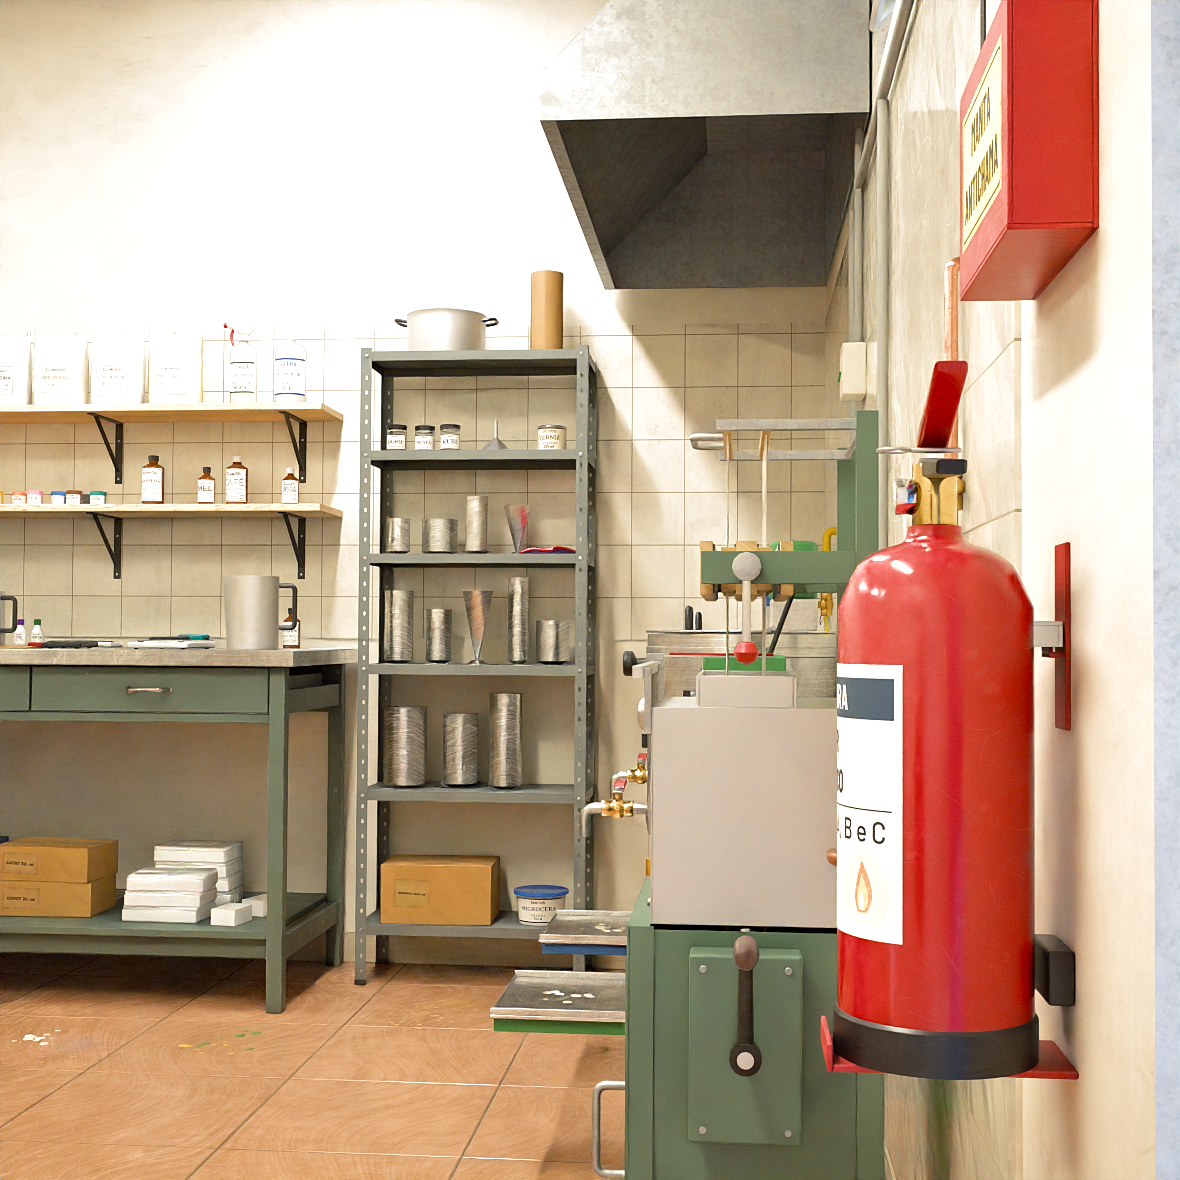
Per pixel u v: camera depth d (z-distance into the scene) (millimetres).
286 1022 3751
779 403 4377
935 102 1908
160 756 4527
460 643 4451
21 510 4331
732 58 2914
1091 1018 1078
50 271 4600
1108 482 1033
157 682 3886
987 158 1151
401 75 4514
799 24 2904
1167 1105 912
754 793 1708
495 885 4263
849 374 2937
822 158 4328
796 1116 1635
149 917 3968
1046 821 1237
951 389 1110
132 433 4556
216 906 4203
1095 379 1072
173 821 4518
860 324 2970
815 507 4360
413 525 4468
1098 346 1063
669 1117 1695
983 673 1107
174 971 4312
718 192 4353
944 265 1819
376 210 4510
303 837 4480
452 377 4469
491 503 4448
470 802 4436
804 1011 1684
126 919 3976
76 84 4608
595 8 4465
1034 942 1147
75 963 4409
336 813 4401
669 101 2924
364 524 4482
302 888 4476
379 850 4436
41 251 4604
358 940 4162
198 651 3846
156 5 4591
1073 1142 1134
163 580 4534
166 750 4526
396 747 4210
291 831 4483
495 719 4205
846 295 3489
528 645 4287
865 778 1133
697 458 4395
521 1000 2713
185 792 4517
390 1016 3815
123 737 4539
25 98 4622
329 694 4305
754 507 4376
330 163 4527
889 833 1116
